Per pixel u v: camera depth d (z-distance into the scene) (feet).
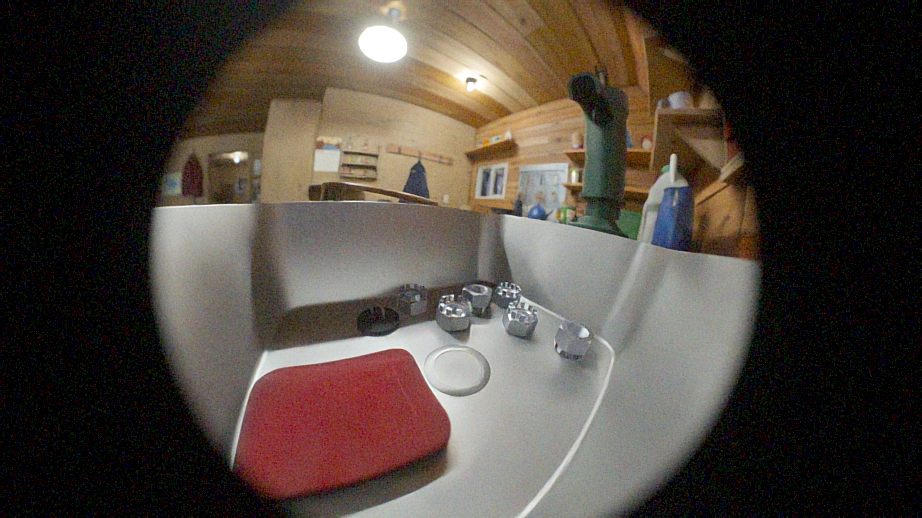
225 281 0.248
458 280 1.229
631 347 0.402
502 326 0.782
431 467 0.218
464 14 1.561
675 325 0.182
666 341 0.191
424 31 2.037
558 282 0.887
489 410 0.374
